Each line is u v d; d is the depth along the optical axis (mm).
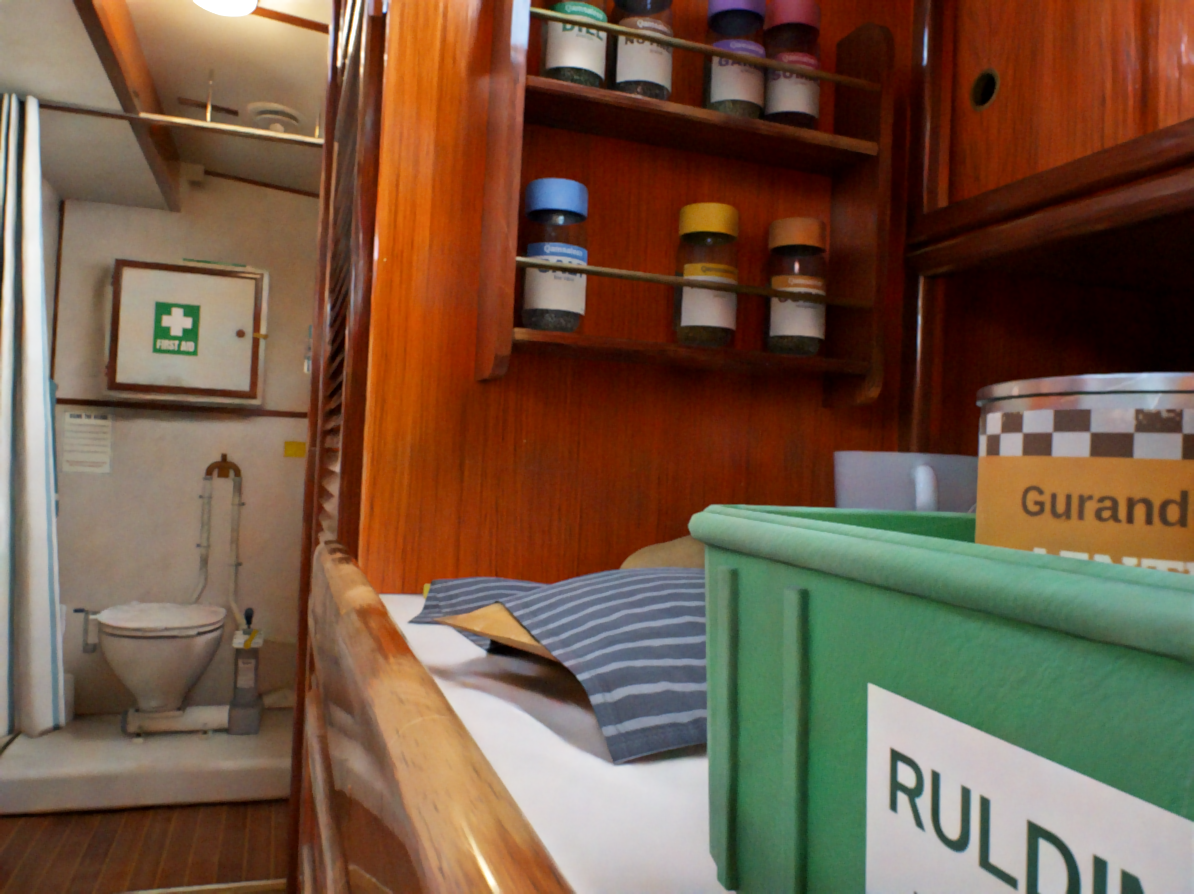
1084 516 165
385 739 184
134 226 2900
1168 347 822
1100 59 577
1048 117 617
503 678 387
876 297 654
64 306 2833
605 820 237
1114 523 161
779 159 676
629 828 233
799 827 162
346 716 264
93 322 2861
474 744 178
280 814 2443
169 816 2385
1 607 1978
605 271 587
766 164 689
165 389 2779
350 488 685
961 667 123
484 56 620
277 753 2580
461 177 615
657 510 664
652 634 335
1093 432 165
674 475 669
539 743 300
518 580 568
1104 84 574
